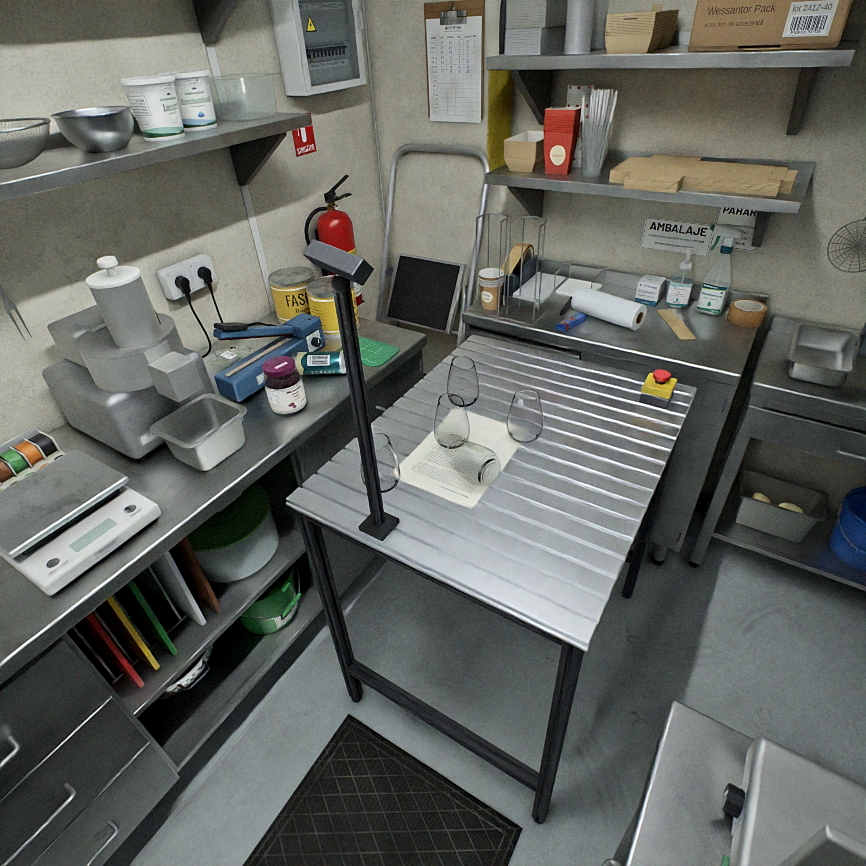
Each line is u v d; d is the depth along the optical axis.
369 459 0.959
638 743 1.557
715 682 1.685
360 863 1.366
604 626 1.856
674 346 1.567
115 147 1.172
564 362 1.547
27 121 1.112
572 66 1.397
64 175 1.051
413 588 2.019
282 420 1.409
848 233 1.505
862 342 1.474
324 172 1.968
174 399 1.195
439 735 1.602
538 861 1.354
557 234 1.957
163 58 1.392
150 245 1.507
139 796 1.299
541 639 1.830
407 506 1.123
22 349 1.317
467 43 1.767
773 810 0.630
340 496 1.157
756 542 1.859
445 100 1.906
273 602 1.622
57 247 1.315
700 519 2.215
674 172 1.451
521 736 1.589
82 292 1.394
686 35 1.460
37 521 1.039
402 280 2.230
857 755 1.504
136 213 1.449
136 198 1.438
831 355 1.594
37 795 1.059
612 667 1.740
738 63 1.218
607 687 1.690
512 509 1.101
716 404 1.535
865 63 1.312
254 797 1.498
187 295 1.584
